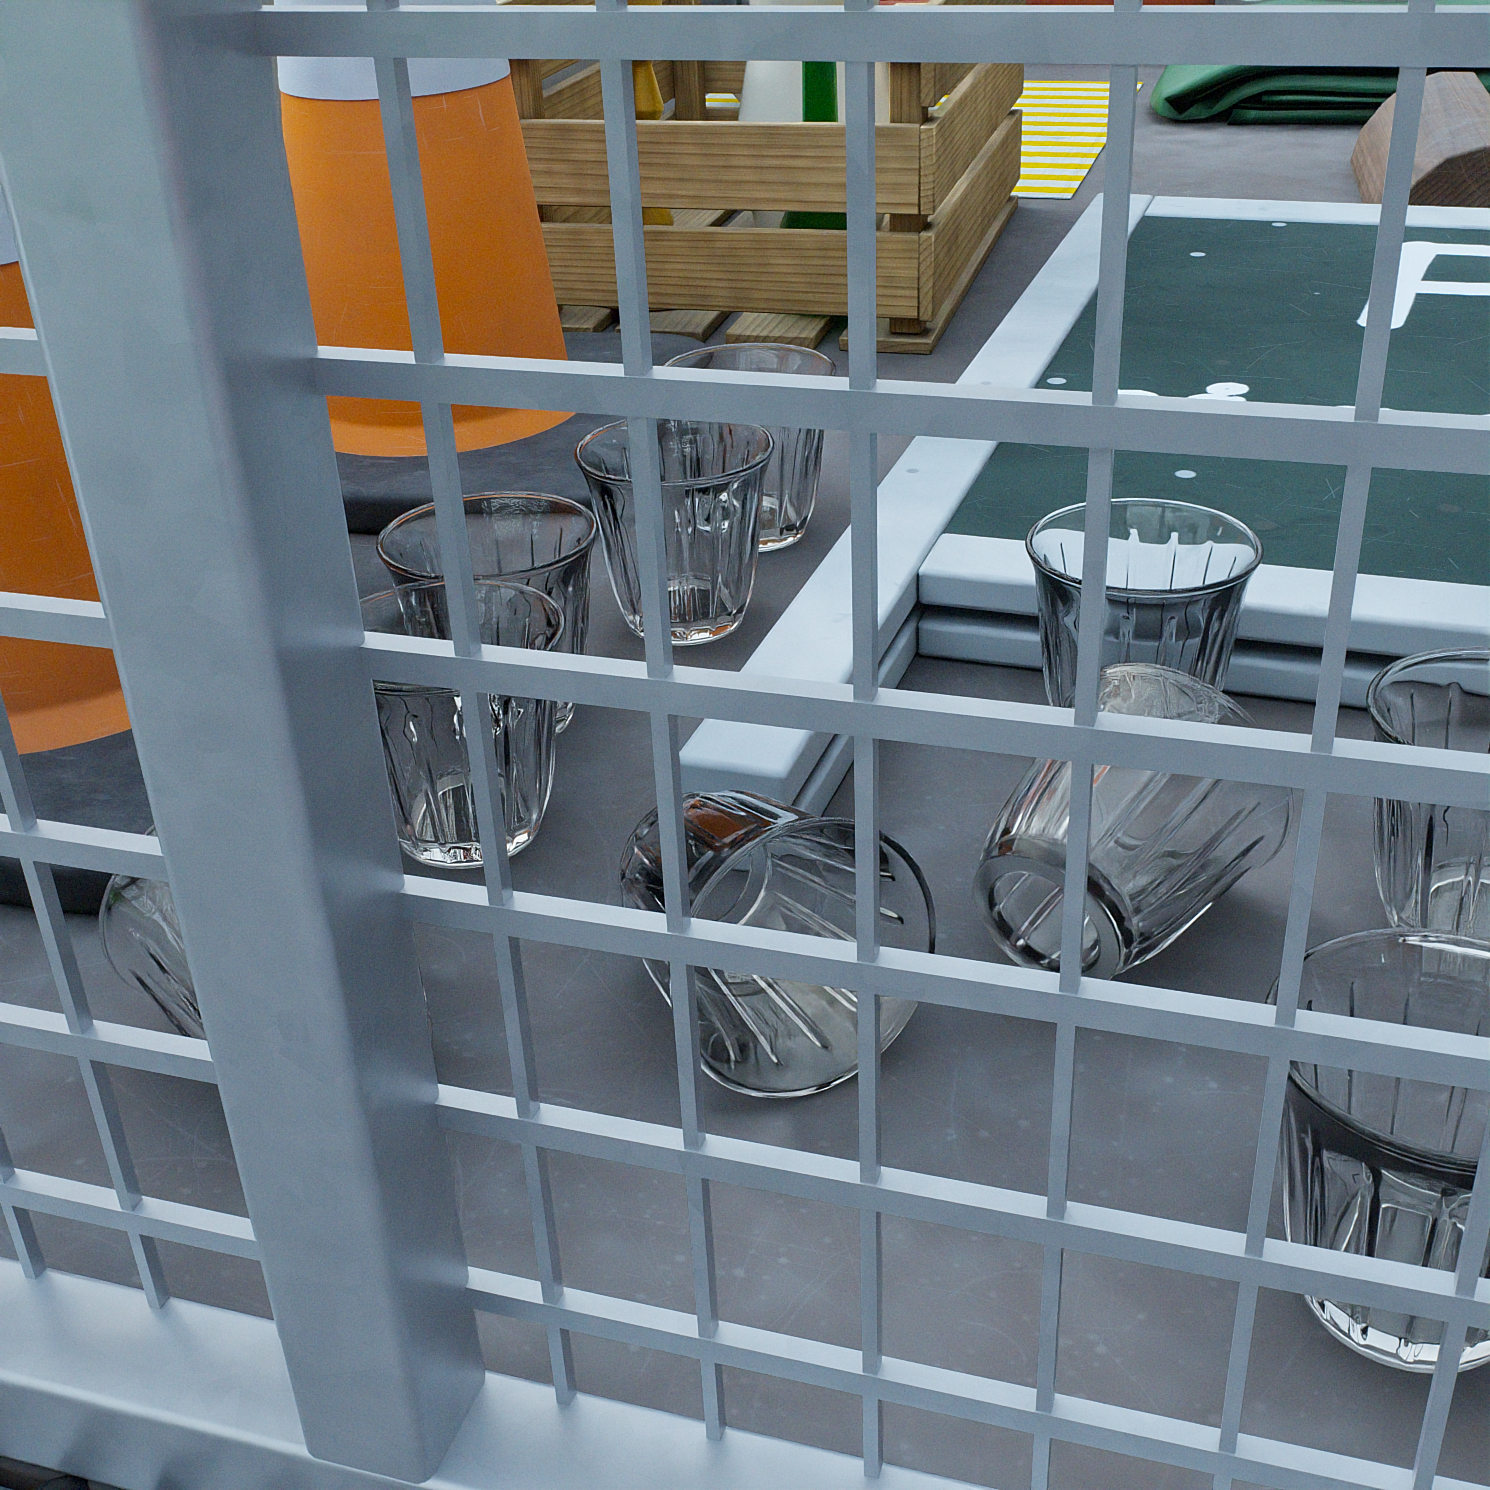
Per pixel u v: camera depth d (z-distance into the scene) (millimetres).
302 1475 382
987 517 781
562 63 1194
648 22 237
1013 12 223
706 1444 376
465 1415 385
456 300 907
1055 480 815
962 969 300
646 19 237
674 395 262
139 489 268
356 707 304
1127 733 267
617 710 725
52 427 642
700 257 1111
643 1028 548
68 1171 504
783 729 620
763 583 824
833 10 230
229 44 248
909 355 1104
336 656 296
